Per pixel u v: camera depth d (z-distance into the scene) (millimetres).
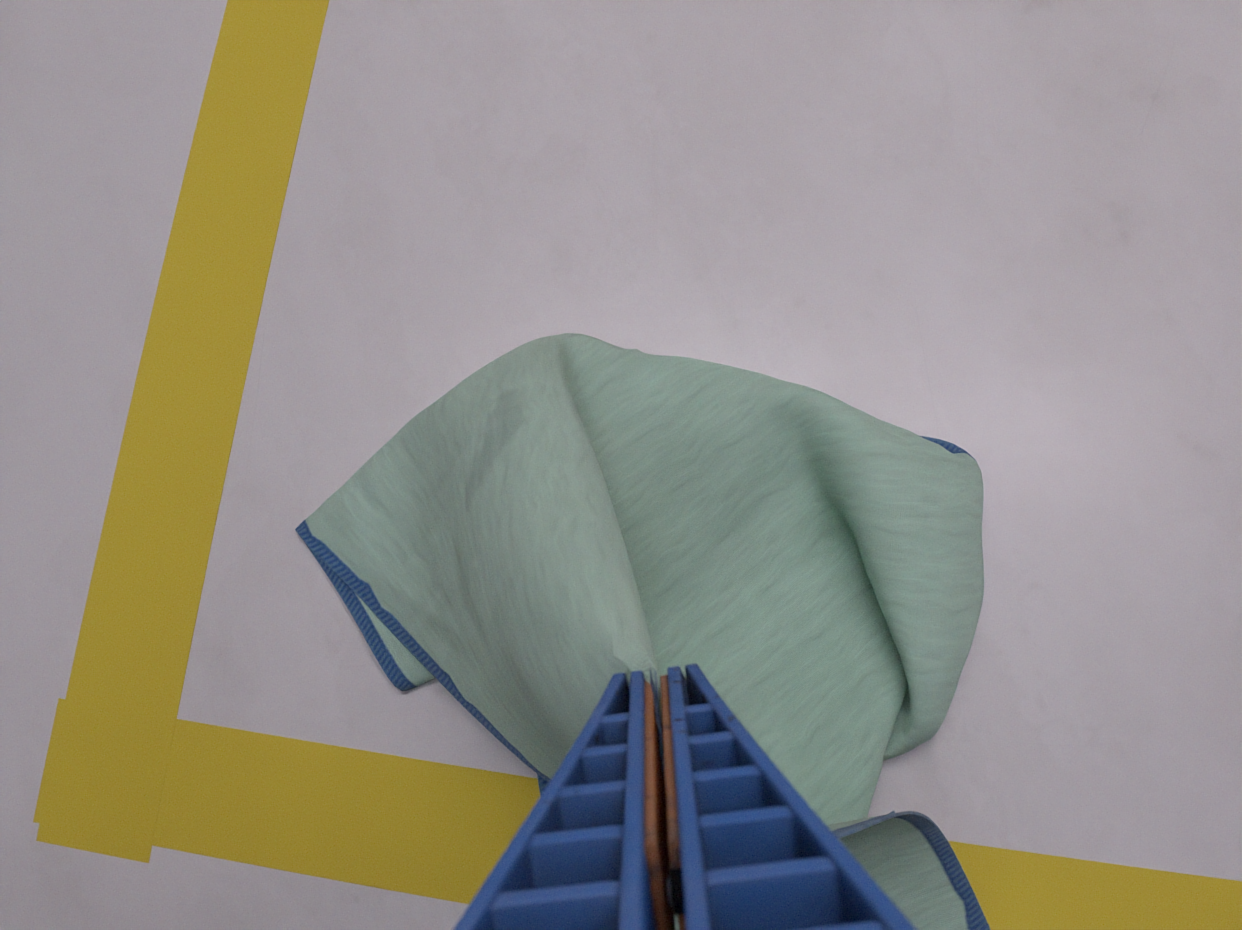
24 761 254
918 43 270
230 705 252
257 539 260
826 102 269
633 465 247
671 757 96
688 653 241
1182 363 248
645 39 277
